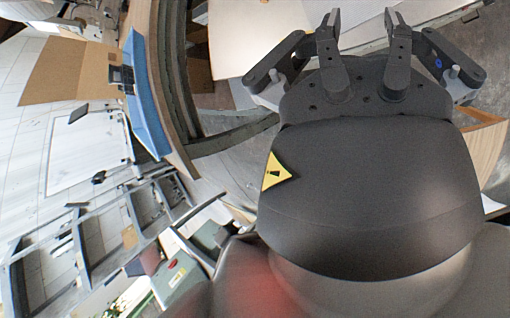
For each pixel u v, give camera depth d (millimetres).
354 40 238
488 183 474
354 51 448
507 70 864
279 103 64
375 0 253
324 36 113
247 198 433
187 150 86
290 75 99
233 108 688
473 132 309
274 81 80
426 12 248
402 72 72
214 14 260
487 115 395
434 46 102
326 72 72
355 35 240
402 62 81
